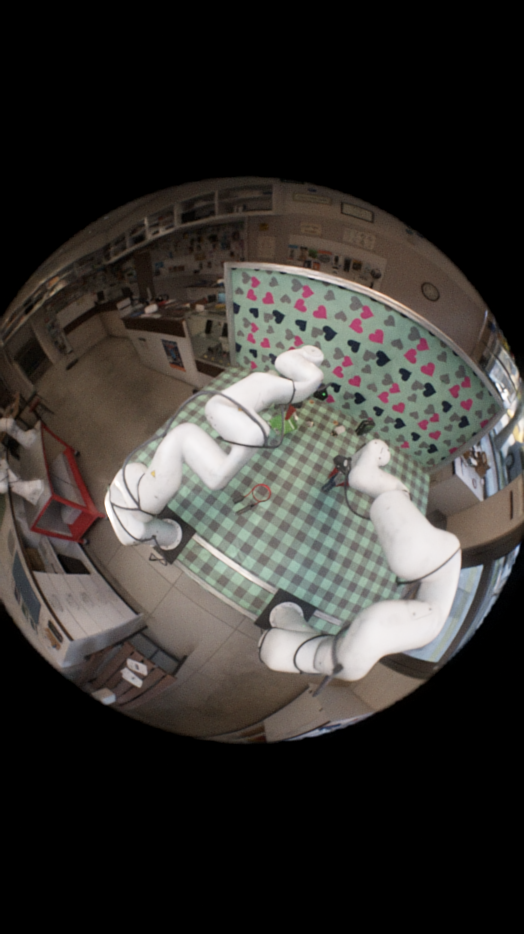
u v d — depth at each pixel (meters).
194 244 1.785
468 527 0.745
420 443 0.755
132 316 1.568
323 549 0.667
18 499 0.696
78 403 2.162
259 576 0.627
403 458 0.855
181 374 2.098
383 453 0.397
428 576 0.137
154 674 0.507
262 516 0.736
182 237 1.645
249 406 0.364
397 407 0.726
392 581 0.570
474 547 0.584
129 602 1.072
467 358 0.281
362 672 0.086
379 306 0.440
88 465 1.654
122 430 1.861
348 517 0.724
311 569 0.633
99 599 0.795
